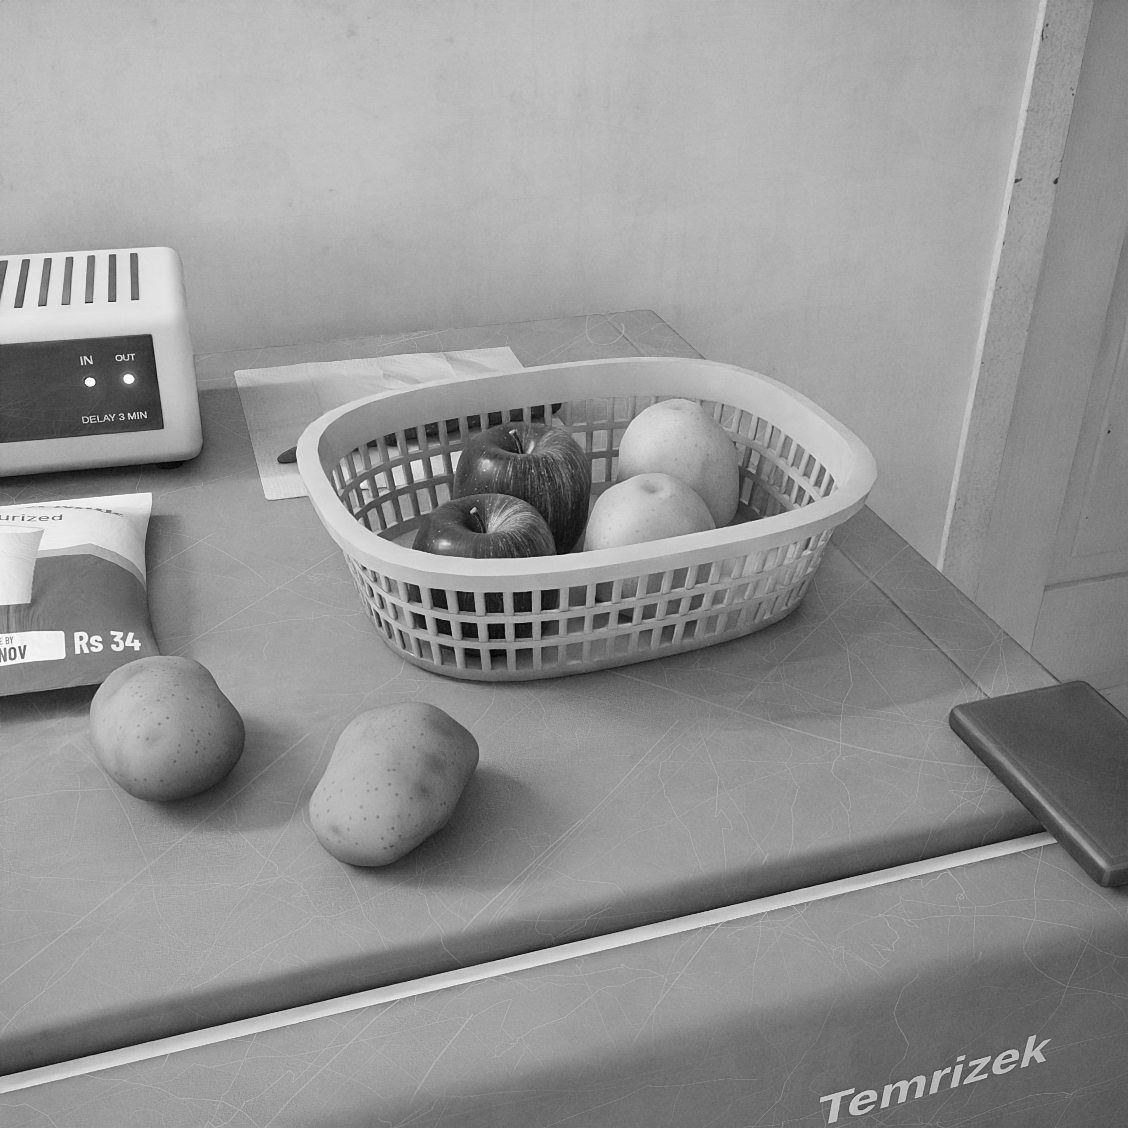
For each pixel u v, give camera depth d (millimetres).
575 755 599
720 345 1161
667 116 1050
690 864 544
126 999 481
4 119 907
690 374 777
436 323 1071
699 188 1087
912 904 533
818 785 586
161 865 536
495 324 1026
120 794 571
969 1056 540
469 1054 469
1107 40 1153
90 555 657
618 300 1111
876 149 1120
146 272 813
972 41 1101
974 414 1273
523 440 725
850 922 525
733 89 1056
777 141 1089
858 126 1105
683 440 718
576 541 725
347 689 636
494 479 694
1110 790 567
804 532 629
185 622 680
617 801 574
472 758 552
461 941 513
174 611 688
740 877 545
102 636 633
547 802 573
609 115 1035
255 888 527
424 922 514
